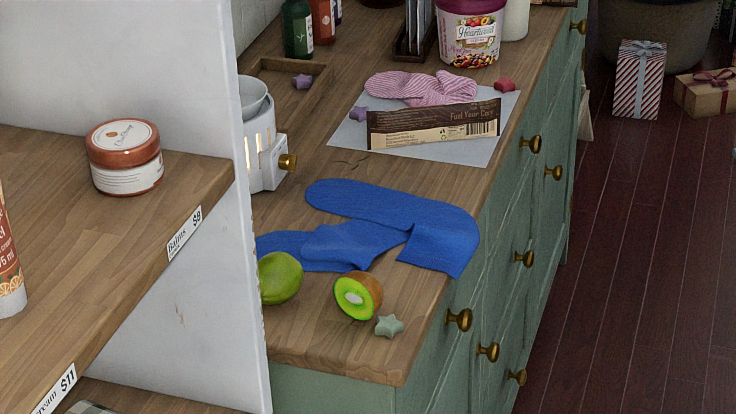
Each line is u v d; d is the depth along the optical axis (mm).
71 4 1001
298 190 1488
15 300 851
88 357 836
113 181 978
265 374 1199
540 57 1790
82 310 858
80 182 1010
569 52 2233
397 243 1379
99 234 942
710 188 3029
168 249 935
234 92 1011
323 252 1344
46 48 1037
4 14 1031
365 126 1622
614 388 2400
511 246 1945
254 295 1134
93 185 1005
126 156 964
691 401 2361
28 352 819
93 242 932
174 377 1228
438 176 1507
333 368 1218
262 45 1855
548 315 2608
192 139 1041
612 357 2482
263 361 1187
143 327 1200
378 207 1442
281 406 1295
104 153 963
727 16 3747
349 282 1240
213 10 958
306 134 1610
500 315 1944
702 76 3391
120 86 1034
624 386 2405
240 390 1206
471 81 1684
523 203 2001
